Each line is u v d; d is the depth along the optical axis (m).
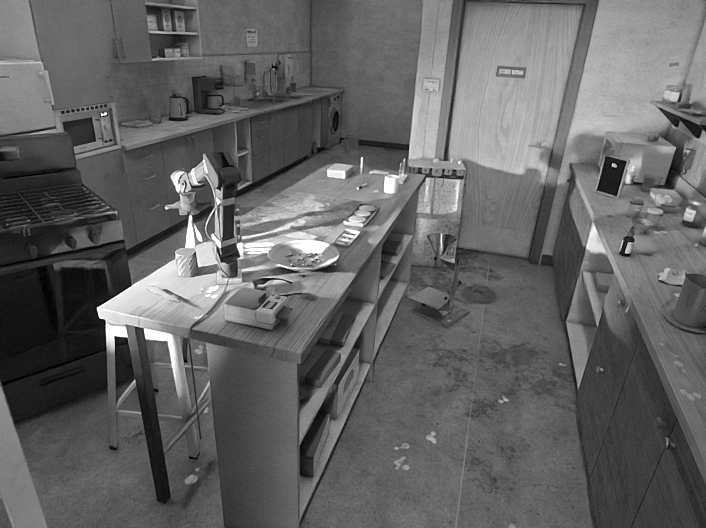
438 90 3.943
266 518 1.791
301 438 1.654
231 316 1.497
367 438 2.337
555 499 2.071
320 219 2.384
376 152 8.169
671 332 1.593
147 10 4.508
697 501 1.161
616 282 2.143
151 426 1.791
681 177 3.194
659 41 3.414
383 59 7.969
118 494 1.996
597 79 3.613
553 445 2.351
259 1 6.403
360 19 7.830
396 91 8.108
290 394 1.509
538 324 3.365
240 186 5.616
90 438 2.259
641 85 3.547
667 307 1.748
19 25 2.909
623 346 1.899
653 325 1.629
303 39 7.913
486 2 3.688
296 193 2.754
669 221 2.639
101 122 3.457
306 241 2.016
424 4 3.749
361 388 2.668
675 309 1.655
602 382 2.095
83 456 2.163
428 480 2.130
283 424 1.571
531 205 4.183
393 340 3.106
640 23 3.405
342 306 2.468
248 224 2.277
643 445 1.540
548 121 3.887
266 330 1.477
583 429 2.268
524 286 3.886
